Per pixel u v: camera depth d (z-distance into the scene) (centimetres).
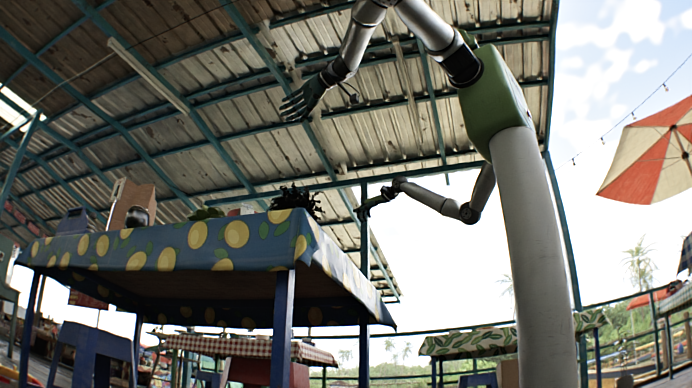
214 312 160.5
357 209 171.1
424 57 313.6
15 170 297.9
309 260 72.0
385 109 382.4
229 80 355.8
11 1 207.0
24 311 966.0
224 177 486.8
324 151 435.1
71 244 105.4
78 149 436.3
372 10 86.0
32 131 324.1
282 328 75.0
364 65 334.7
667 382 195.4
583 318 208.3
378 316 134.4
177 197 524.4
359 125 402.0
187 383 378.5
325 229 568.6
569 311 78.1
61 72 309.9
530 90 345.4
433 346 234.1
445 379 4339.0
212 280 132.0
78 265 98.8
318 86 115.0
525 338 79.3
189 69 336.1
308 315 148.4
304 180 478.7
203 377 276.1
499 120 104.9
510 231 94.4
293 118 123.0
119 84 336.3
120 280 146.5
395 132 410.1
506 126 104.9
